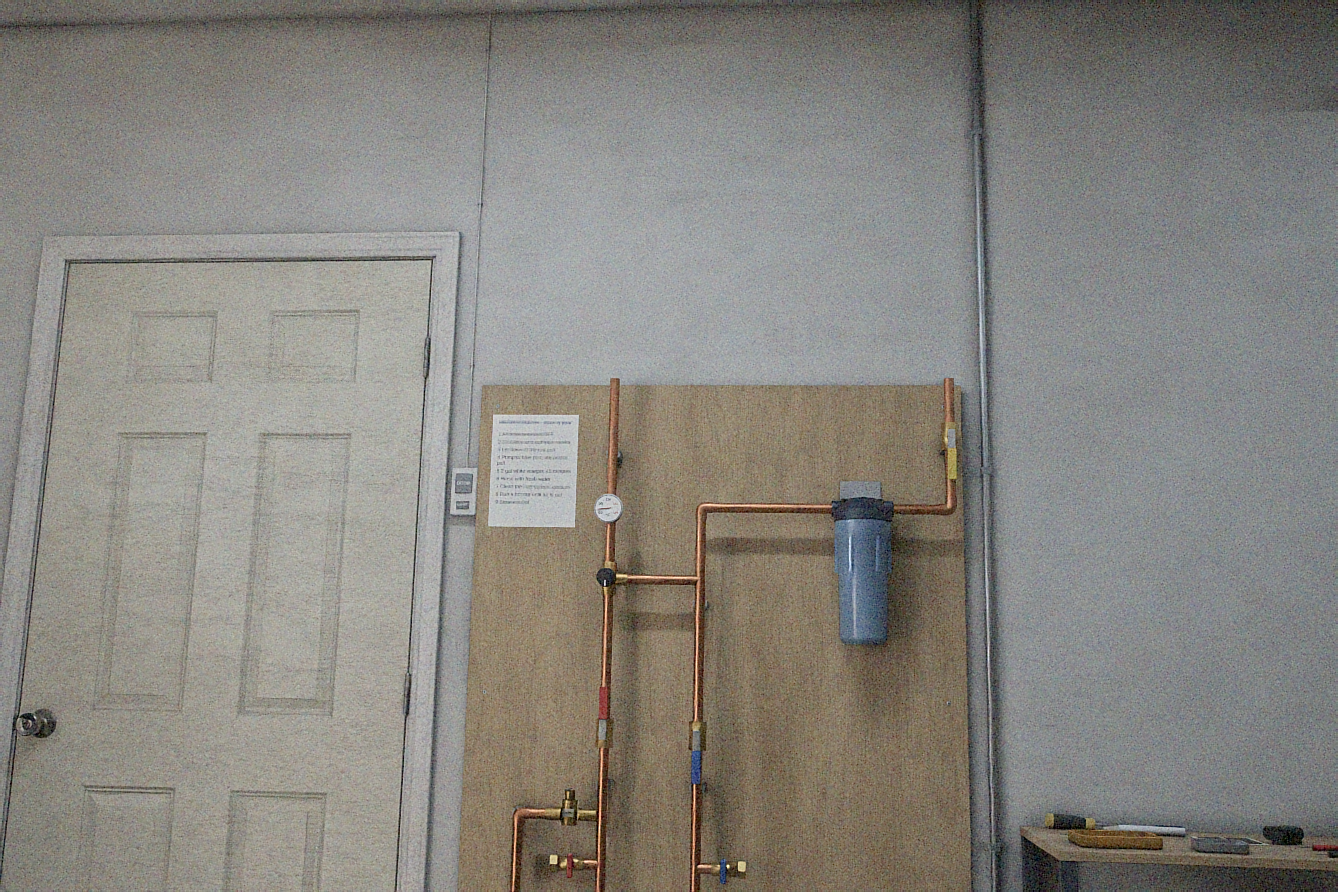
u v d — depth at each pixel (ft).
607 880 8.871
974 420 9.276
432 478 9.533
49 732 9.487
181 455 9.812
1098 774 8.748
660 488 9.345
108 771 9.409
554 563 9.318
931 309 9.459
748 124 9.866
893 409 9.288
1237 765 8.673
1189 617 8.881
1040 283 9.416
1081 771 8.762
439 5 10.144
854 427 9.291
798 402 9.365
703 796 8.914
